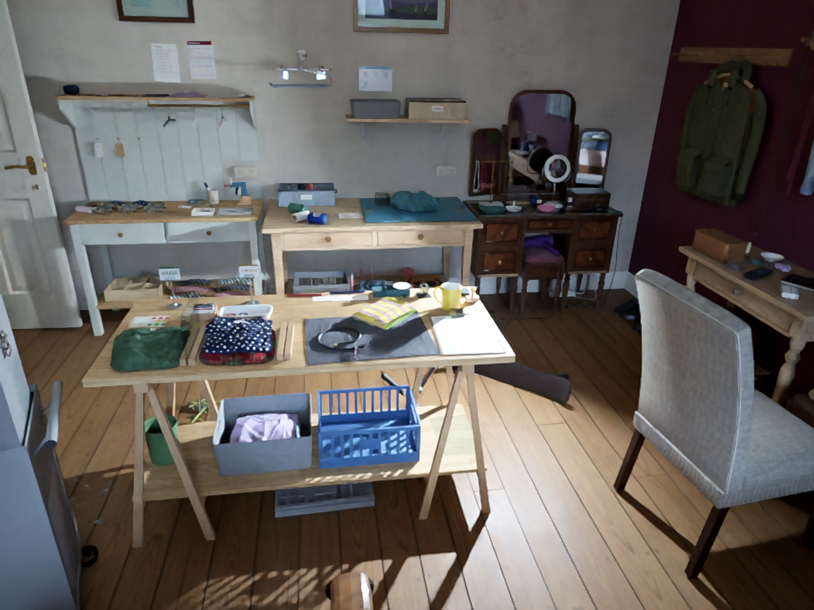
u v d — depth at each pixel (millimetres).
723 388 1786
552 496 2426
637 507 2378
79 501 2342
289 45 3516
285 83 3600
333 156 3827
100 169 3630
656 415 2202
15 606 1666
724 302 3452
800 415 2316
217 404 2987
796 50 2865
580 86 3880
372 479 2215
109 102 3483
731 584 2045
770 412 2194
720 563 2127
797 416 2331
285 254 3954
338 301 2361
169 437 1962
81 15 3294
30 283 3584
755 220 3180
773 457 1967
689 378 1949
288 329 2068
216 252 3975
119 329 2091
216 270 4028
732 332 1635
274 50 3515
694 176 3498
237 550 2133
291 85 3378
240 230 3509
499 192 4023
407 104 3637
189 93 3457
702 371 1864
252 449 2161
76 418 2851
